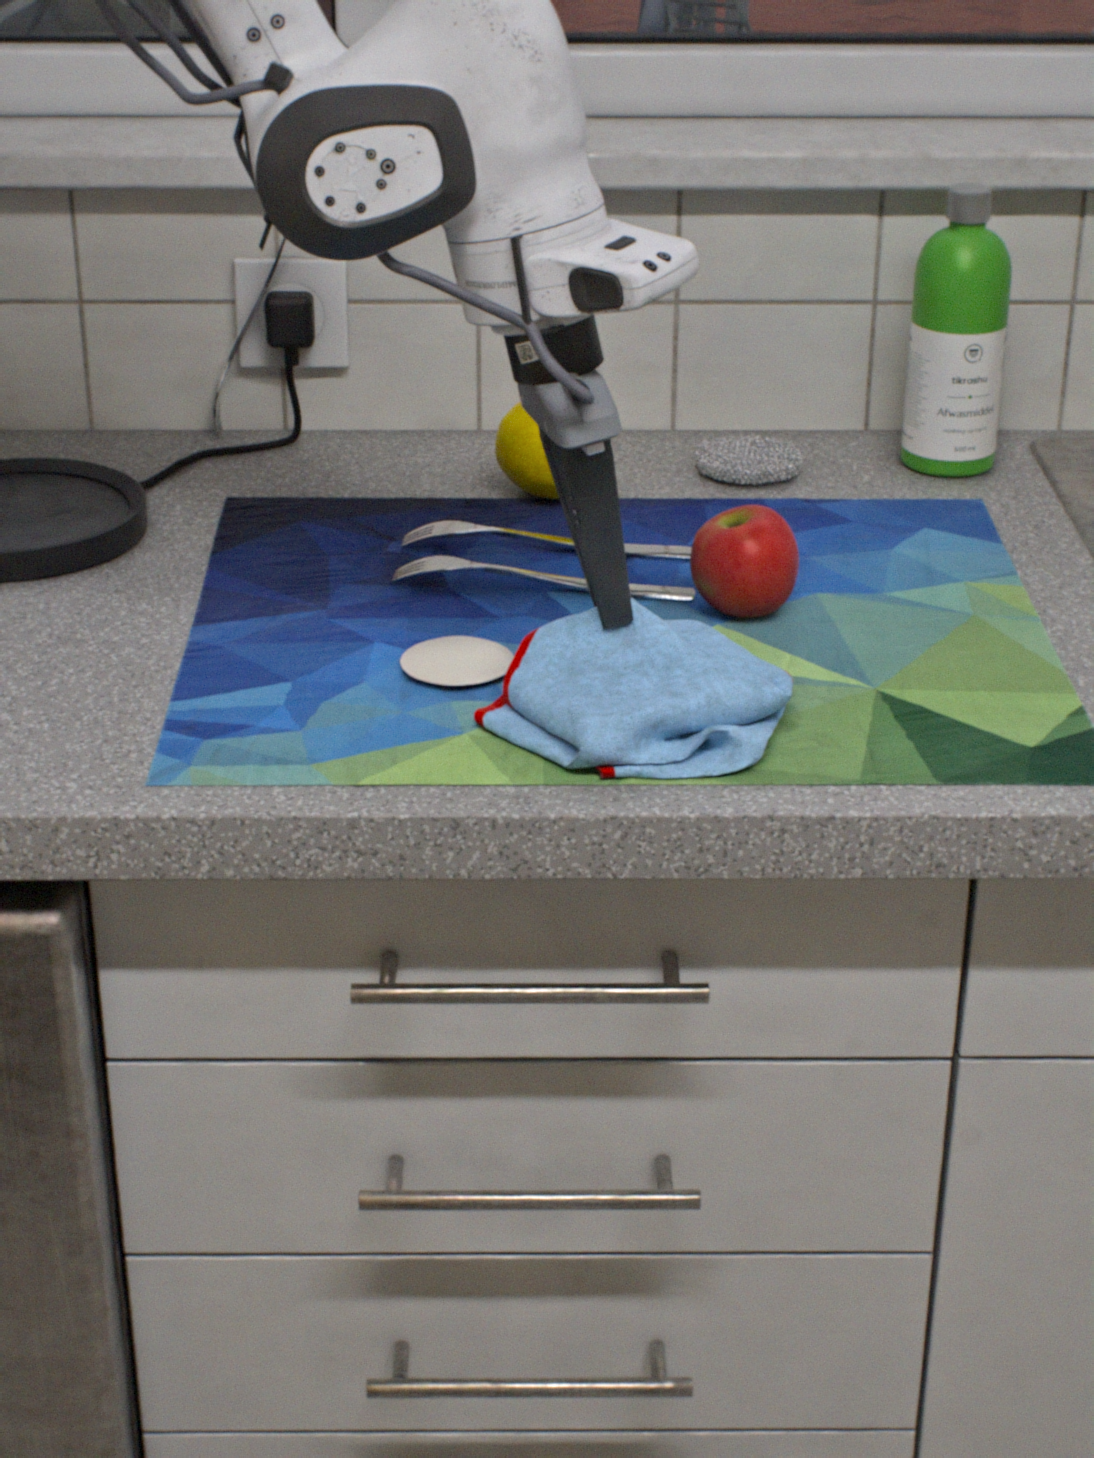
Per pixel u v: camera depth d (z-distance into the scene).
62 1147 1.341
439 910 1.318
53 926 1.277
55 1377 1.418
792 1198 1.411
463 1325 1.454
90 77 1.762
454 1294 1.443
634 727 1.277
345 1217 1.415
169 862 1.257
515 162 1.212
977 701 1.370
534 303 1.235
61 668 1.409
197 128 1.743
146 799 1.261
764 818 1.248
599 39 1.781
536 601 1.500
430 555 1.565
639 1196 1.358
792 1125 1.387
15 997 1.295
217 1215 1.414
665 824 1.249
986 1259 1.434
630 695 1.304
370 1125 1.385
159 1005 1.345
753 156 1.684
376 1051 1.361
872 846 1.256
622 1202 1.357
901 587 1.523
